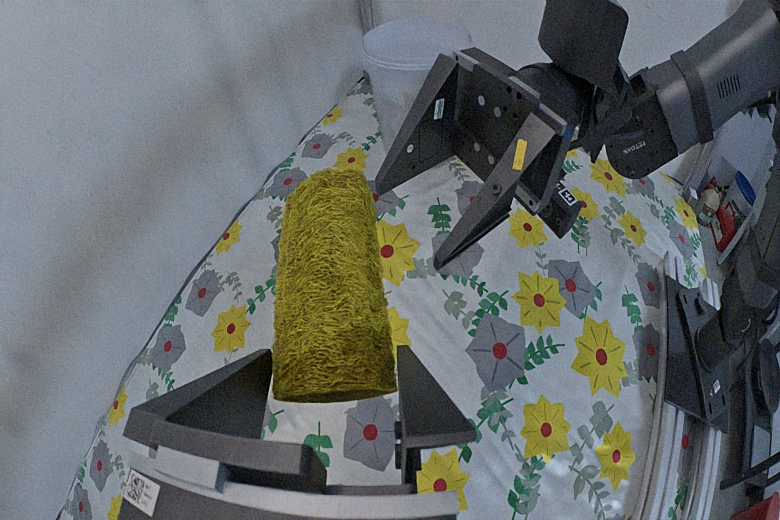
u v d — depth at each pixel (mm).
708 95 93
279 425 368
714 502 418
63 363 312
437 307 420
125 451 360
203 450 66
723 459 499
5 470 172
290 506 61
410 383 107
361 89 780
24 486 207
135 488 60
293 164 648
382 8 688
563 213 232
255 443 68
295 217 191
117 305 400
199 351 444
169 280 493
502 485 283
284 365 156
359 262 172
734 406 588
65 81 230
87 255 332
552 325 369
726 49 61
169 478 64
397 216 519
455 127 220
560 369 336
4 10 94
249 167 579
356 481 319
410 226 503
